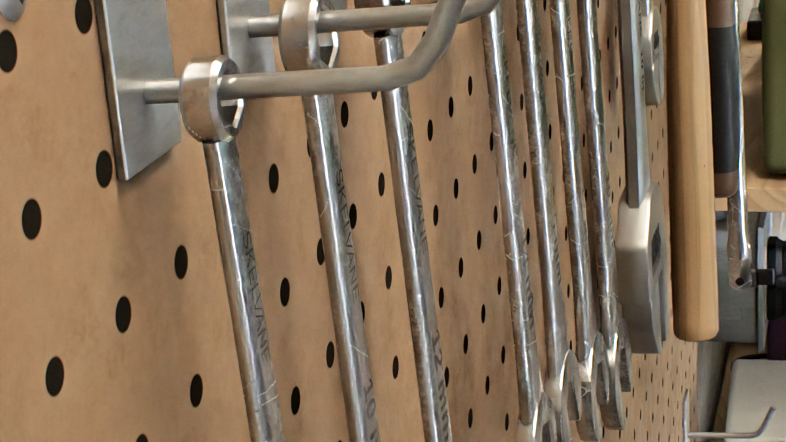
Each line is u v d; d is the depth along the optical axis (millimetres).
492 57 467
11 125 239
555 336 543
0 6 235
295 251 360
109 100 268
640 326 725
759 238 1443
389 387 433
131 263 279
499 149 475
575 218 582
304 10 315
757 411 1345
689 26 857
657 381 999
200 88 270
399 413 443
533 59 517
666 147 1020
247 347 286
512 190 479
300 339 364
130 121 273
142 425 285
